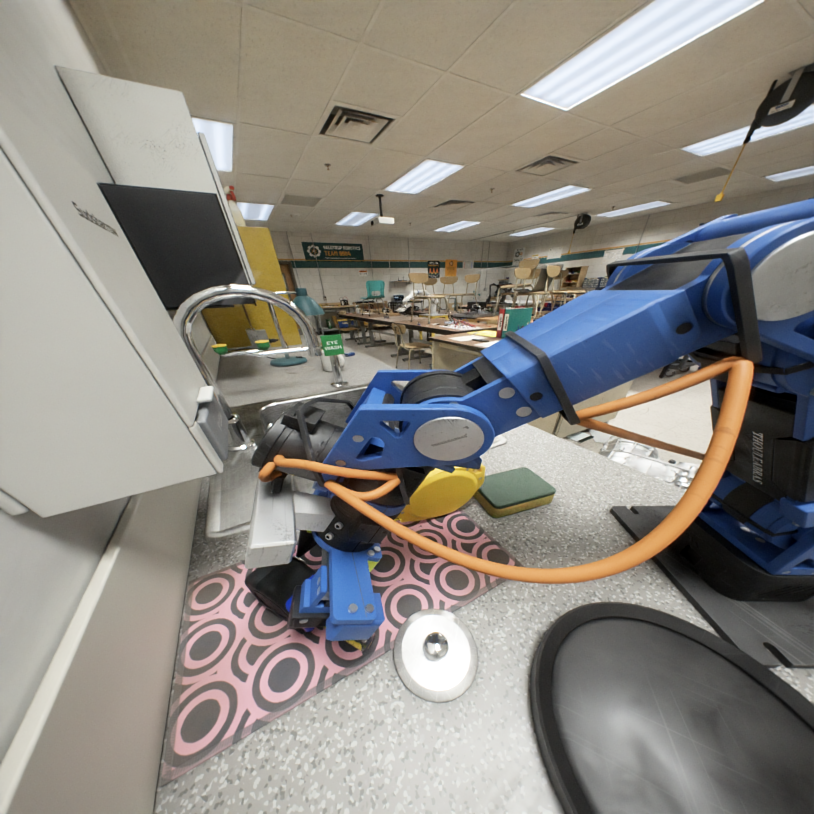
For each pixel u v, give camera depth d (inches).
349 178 141.24
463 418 5.54
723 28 64.92
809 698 7.85
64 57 30.77
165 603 9.80
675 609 10.10
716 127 107.07
